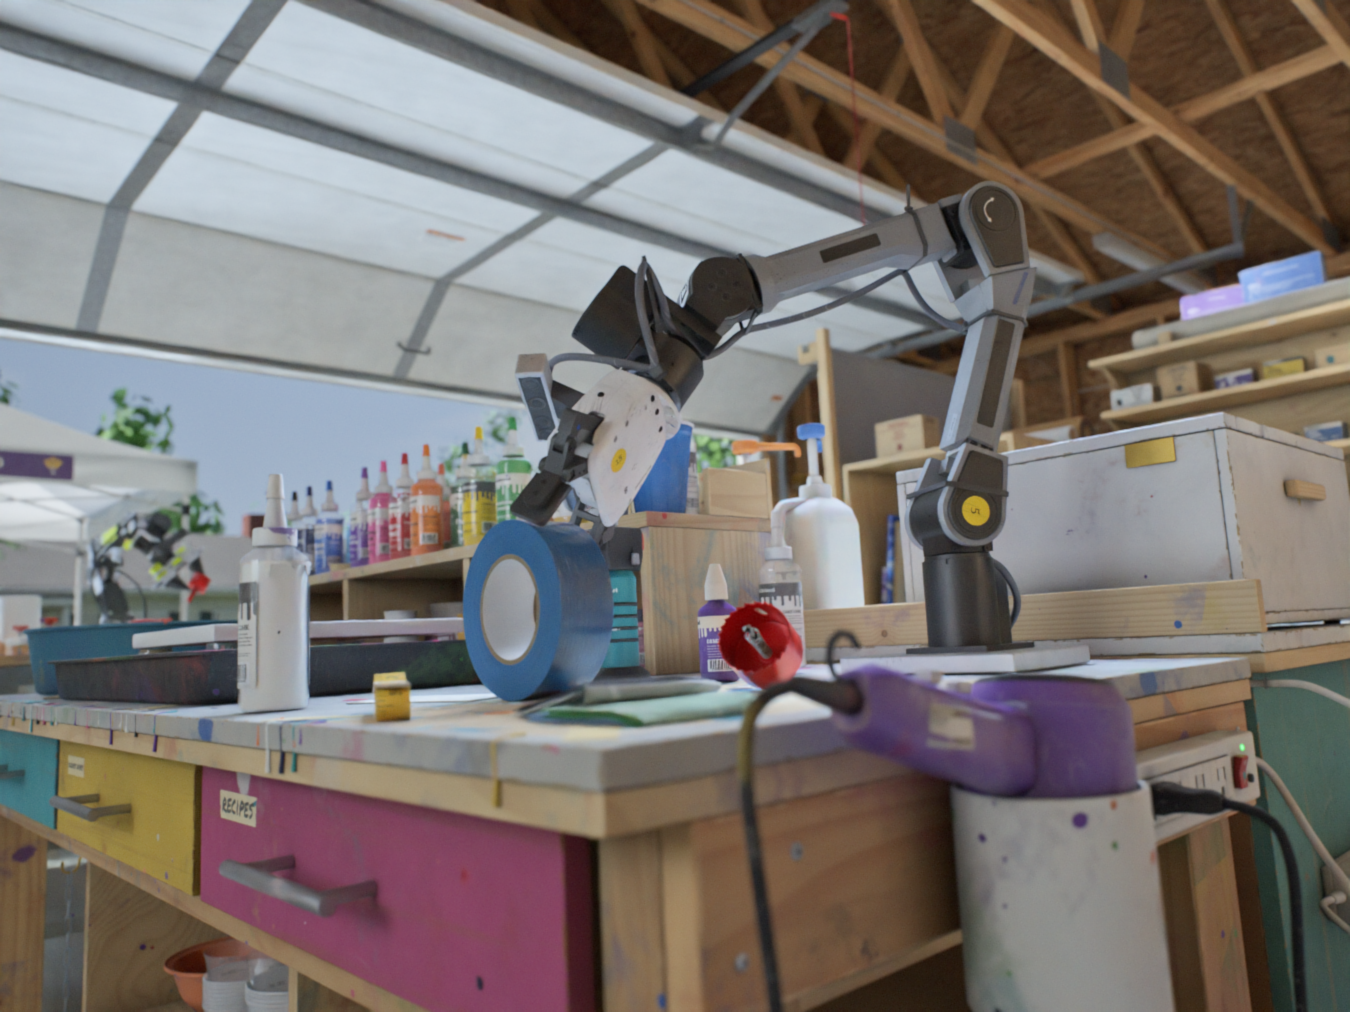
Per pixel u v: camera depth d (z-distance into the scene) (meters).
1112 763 0.498
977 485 0.889
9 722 1.325
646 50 4.571
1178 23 4.622
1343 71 4.594
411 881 0.587
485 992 0.523
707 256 4.035
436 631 1.255
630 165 3.320
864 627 1.253
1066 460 1.106
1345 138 4.877
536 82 2.767
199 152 3.077
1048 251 6.073
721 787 0.445
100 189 3.262
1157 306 5.868
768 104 5.719
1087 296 4.735
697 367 0.876
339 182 3.318
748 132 3.177
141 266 3.571
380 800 0.622
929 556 0.912
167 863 0.923
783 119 5.782
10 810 1.575
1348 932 0.927
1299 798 0.984
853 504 3.499
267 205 3.446
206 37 2.526
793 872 0.468
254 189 3.329
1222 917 0.839
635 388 0.820
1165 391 3.220
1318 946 0.964
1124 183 5.481
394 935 0.599
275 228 3.625
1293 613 1.046
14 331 3.539
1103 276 6.120
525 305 4.513
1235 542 0.974
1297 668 1.031
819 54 5.330
